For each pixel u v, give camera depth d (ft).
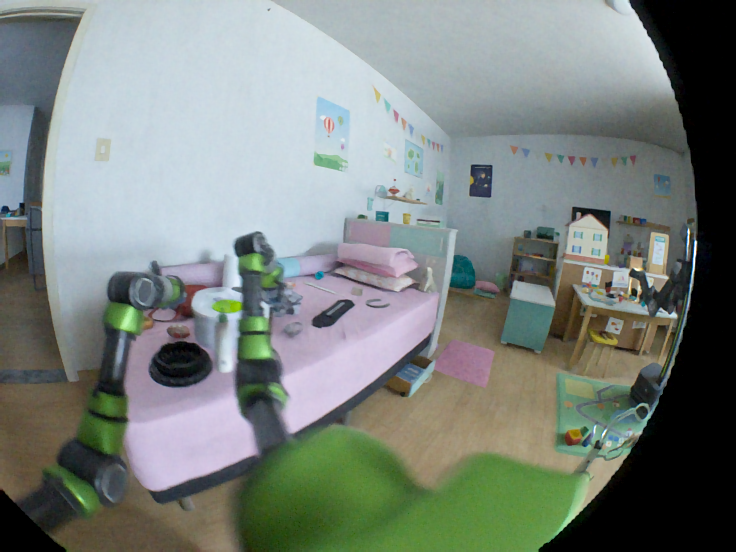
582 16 2.119
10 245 7.557
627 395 1.525
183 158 4.334
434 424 3.243
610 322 3.858
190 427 1.585
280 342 2.850
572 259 5.317
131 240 3.866
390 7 4.770
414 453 2.695
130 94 3.502
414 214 10.900
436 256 5.366
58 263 3.021
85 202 3.277
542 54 4.368
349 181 7.537
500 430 2.722
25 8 1.563
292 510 0.275
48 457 1.369
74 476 0.503
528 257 10.405
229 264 4.095
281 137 5.737
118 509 1.251
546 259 9.059
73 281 3.207
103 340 3.559
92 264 3.428
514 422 2.788
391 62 7.330
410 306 4.245
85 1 2.425
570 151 8.385
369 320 3.633
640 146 4.633
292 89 5.771
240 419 1.909
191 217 4.574
